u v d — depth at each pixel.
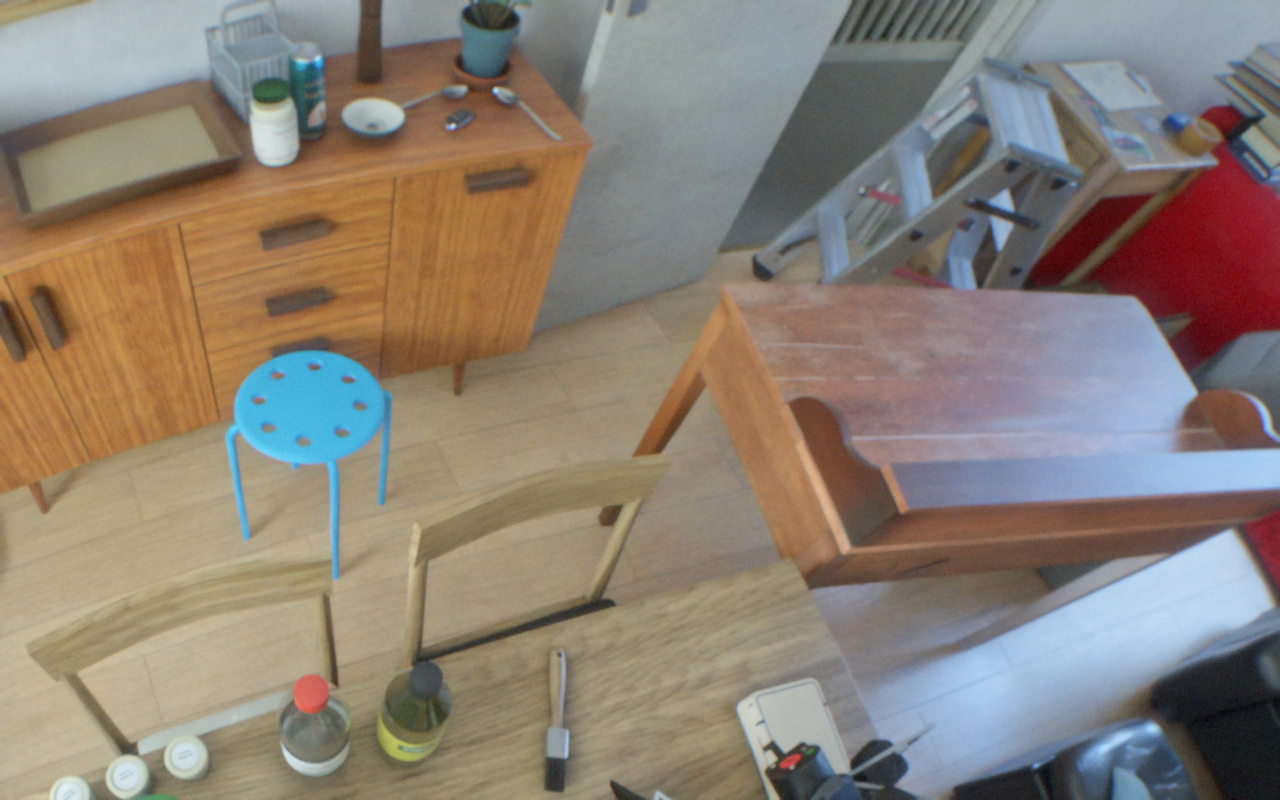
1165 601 1.814
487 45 1.075
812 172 2.184
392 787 0.892
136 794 0.836
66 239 1.060
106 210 1.075
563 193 1.240
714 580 0.959
